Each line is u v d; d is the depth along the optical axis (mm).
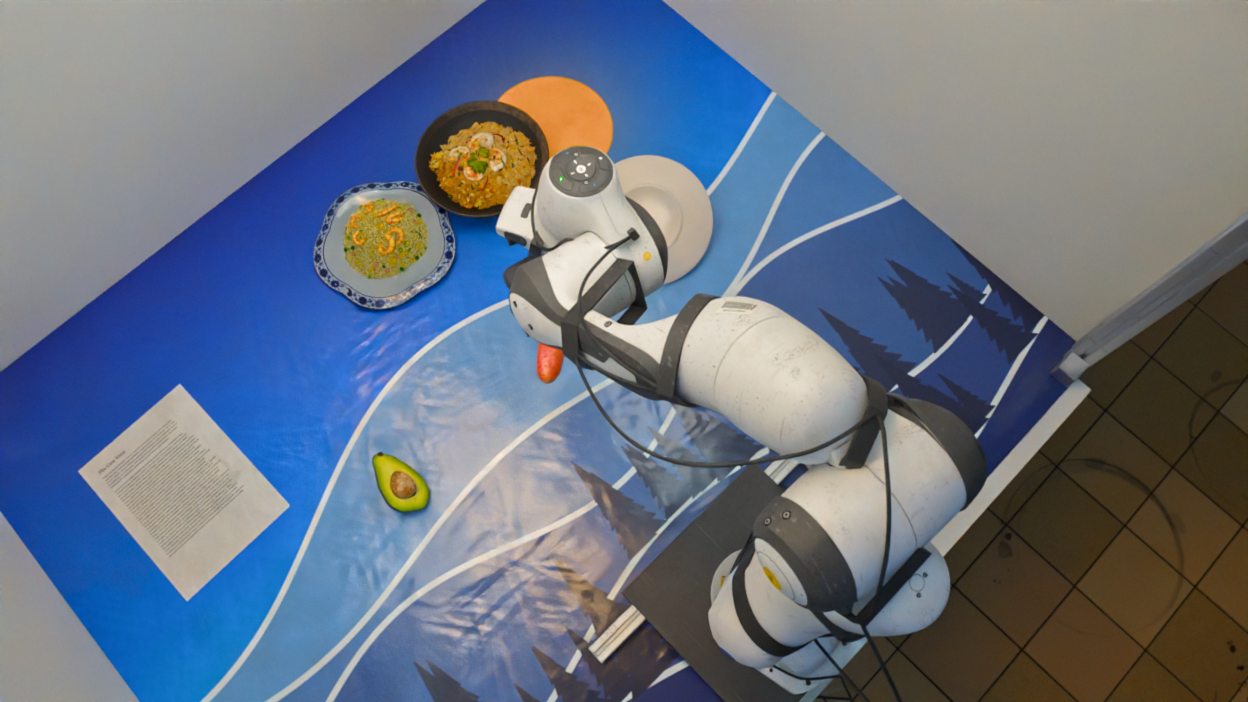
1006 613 2155
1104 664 2115
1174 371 2352
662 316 1629
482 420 1568
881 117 1591
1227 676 2104
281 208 1707
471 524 1509
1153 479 2259
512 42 1828
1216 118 1107
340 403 1580
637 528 1505
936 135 1515
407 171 1731
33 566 1467
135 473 1541
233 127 1601
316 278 1659
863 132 1659
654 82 1794
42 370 1603
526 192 1148
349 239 1622
